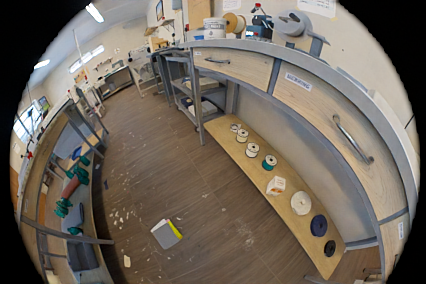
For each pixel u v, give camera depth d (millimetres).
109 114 1731
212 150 1119
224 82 982
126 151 1142
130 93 2217
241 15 248
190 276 573
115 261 543
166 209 831
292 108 242
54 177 902
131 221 758
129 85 2761
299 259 581
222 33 306
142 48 1437
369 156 94
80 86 1377
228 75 370
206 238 728
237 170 1006
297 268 541
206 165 1033
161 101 1708
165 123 1360
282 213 573
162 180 958
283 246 662
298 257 592
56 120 281
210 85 908
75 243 368
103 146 1218
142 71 1857
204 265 623
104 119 1651
